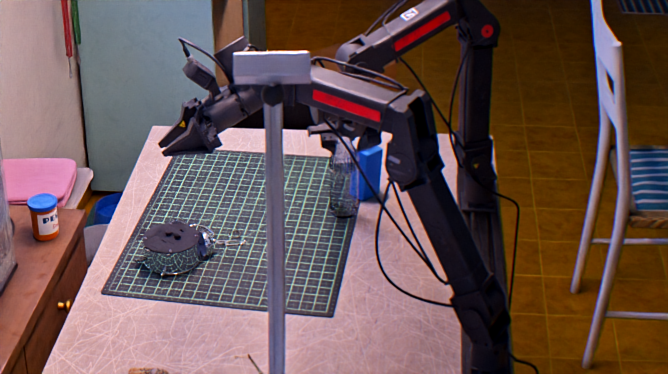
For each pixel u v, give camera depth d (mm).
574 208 3667
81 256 2609
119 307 2205
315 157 2625
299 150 2668
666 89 4323
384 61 2125
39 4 3598
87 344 2113
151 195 2568
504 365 1805
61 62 3826
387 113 1772
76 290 2580
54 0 3737
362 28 5217
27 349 2274
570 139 4078
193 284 2238
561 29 4957
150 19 3800
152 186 2603
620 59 2599
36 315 2289
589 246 3192
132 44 3856
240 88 1956
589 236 3174
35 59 3577
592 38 4835
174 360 2039
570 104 4319
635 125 4101
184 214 2475
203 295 2201
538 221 3632
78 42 3802
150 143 2788
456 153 2252
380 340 2008
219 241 2360
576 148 4014
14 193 2822
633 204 2790
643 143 3975
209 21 3738
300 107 3319
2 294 2336
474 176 2254
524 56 4755
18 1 3417
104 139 4032
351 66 1858
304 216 2407
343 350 1999
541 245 3509
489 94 2165
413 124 1746
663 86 4349
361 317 2076
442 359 1935
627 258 3370
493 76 4621
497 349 1781
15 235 2534
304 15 5431
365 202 2429
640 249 3400
